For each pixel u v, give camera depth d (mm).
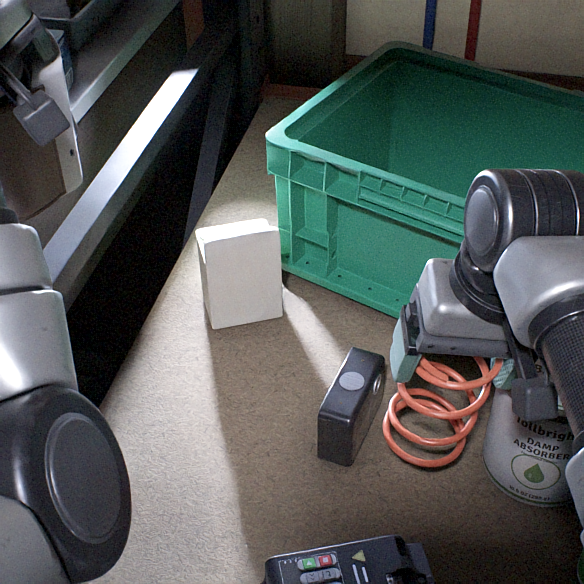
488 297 597
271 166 968
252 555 767
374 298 990
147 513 803
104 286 2132
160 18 1234
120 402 908
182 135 1618
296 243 1023
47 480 387
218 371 939
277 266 949
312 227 1018
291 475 833
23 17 572
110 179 955
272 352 960
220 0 1355
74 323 2253
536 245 523
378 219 949
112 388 923
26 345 421
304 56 1605
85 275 1122
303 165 966
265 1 1551
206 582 748
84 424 428
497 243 544
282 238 1038
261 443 864
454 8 1622
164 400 909
